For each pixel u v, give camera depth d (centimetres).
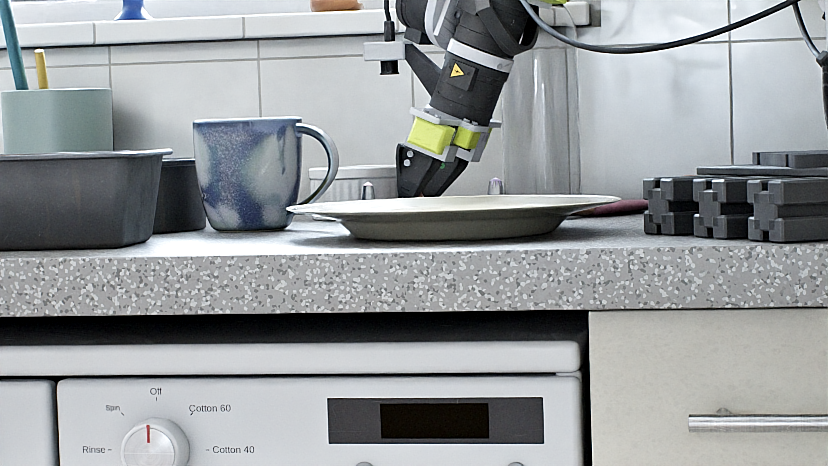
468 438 141.0
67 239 150.6
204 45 200.2
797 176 140.7
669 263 133.6
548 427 140.0
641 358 138.1
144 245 153.9
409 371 142.0
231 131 166.3
